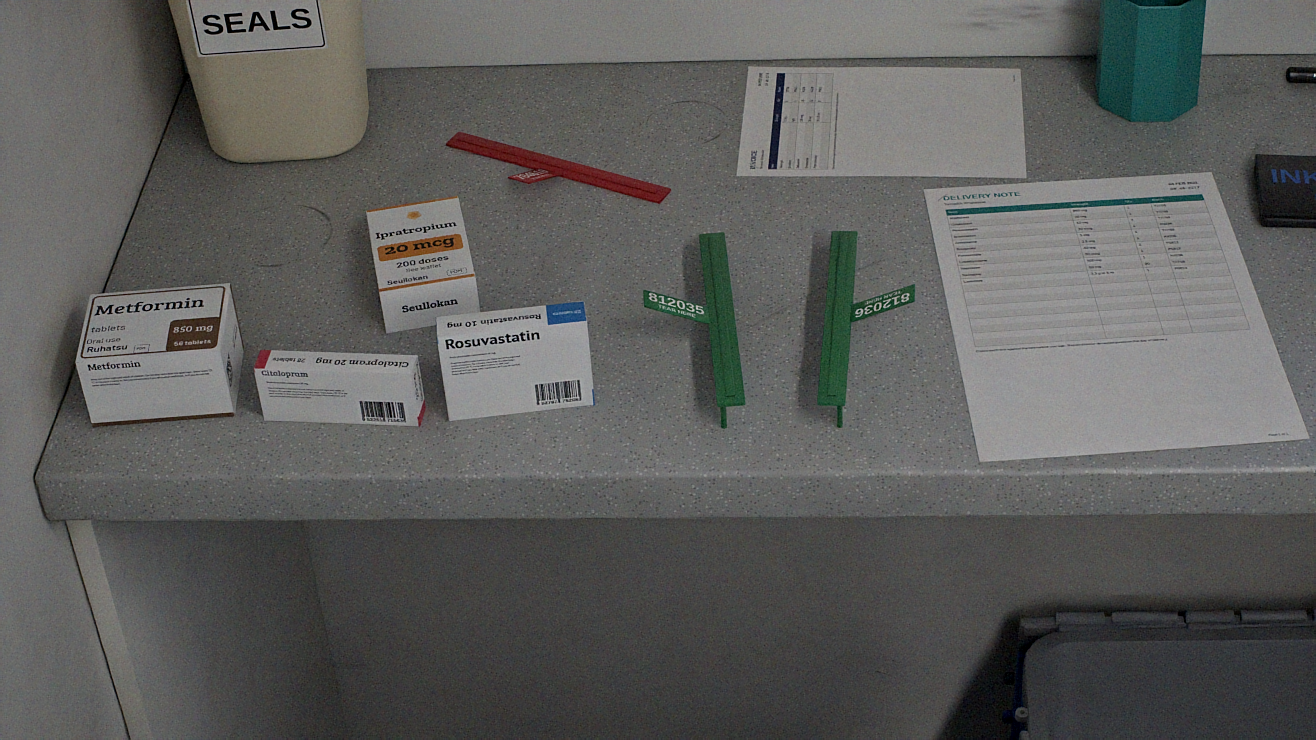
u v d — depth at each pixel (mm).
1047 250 1656
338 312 1651
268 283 1681
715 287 1604
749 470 1501
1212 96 1795
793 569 2241
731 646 2312
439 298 1619
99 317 1571
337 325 1640
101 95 1692
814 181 1737
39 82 1558
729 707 2368
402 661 2352
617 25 1853
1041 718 2102
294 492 1531
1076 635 2177
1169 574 2219
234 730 1972
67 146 1617
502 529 2230
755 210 1714
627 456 1518
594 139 1796
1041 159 1743
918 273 1646
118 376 1544
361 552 2259
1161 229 1667
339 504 1536
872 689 2340
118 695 1711
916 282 1638
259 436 1554
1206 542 2191
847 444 1514
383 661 2354
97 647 1674
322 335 1632
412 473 1518
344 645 2342
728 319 1579
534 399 1549
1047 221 1682
